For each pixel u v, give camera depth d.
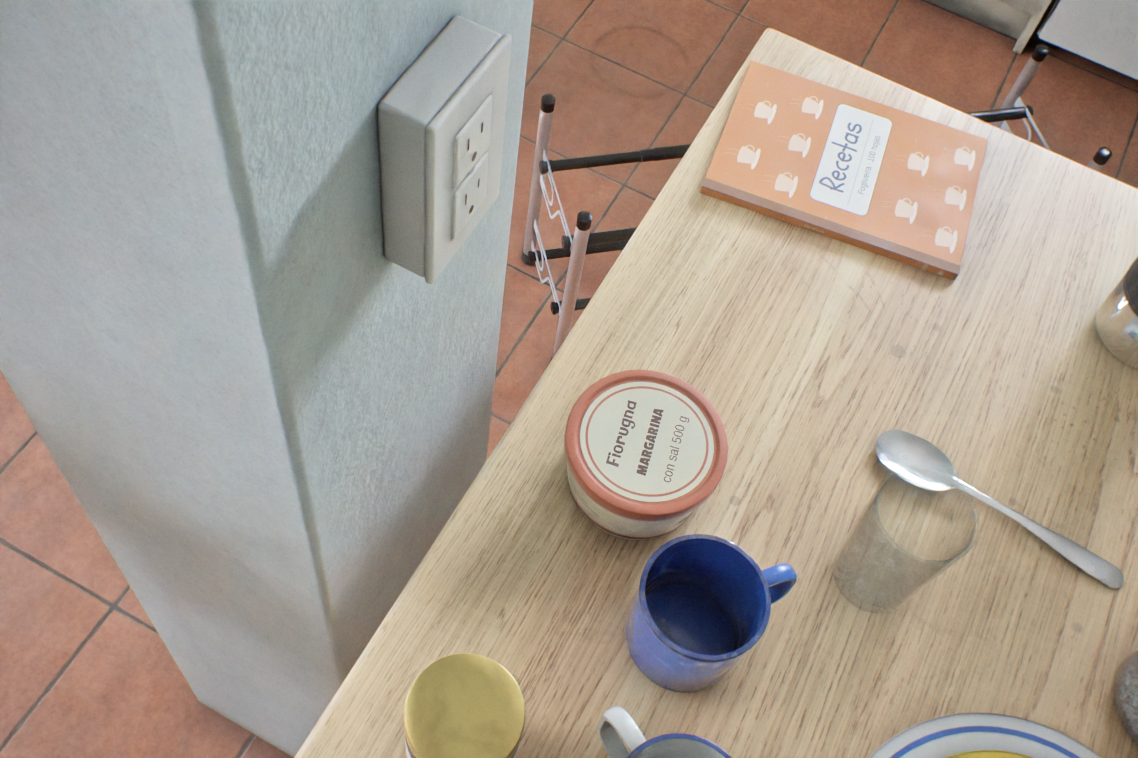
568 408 0.862
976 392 0.908
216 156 0.424
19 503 1.553
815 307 0.934
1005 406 0.904
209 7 0.364
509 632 0.769
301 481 0.653
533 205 1.722
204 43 0.375
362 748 0.721
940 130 1.040
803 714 0.761
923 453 0.869
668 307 0.919
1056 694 0.787
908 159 1.017
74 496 1.566
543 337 1.778
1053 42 2.164
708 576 0.774
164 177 0.455
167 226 0.487
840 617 0.799
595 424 0.787
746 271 0.946
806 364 0.905
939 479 0.857
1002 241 0.992
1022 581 0.828
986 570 0.829
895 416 0.888
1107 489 0.875
